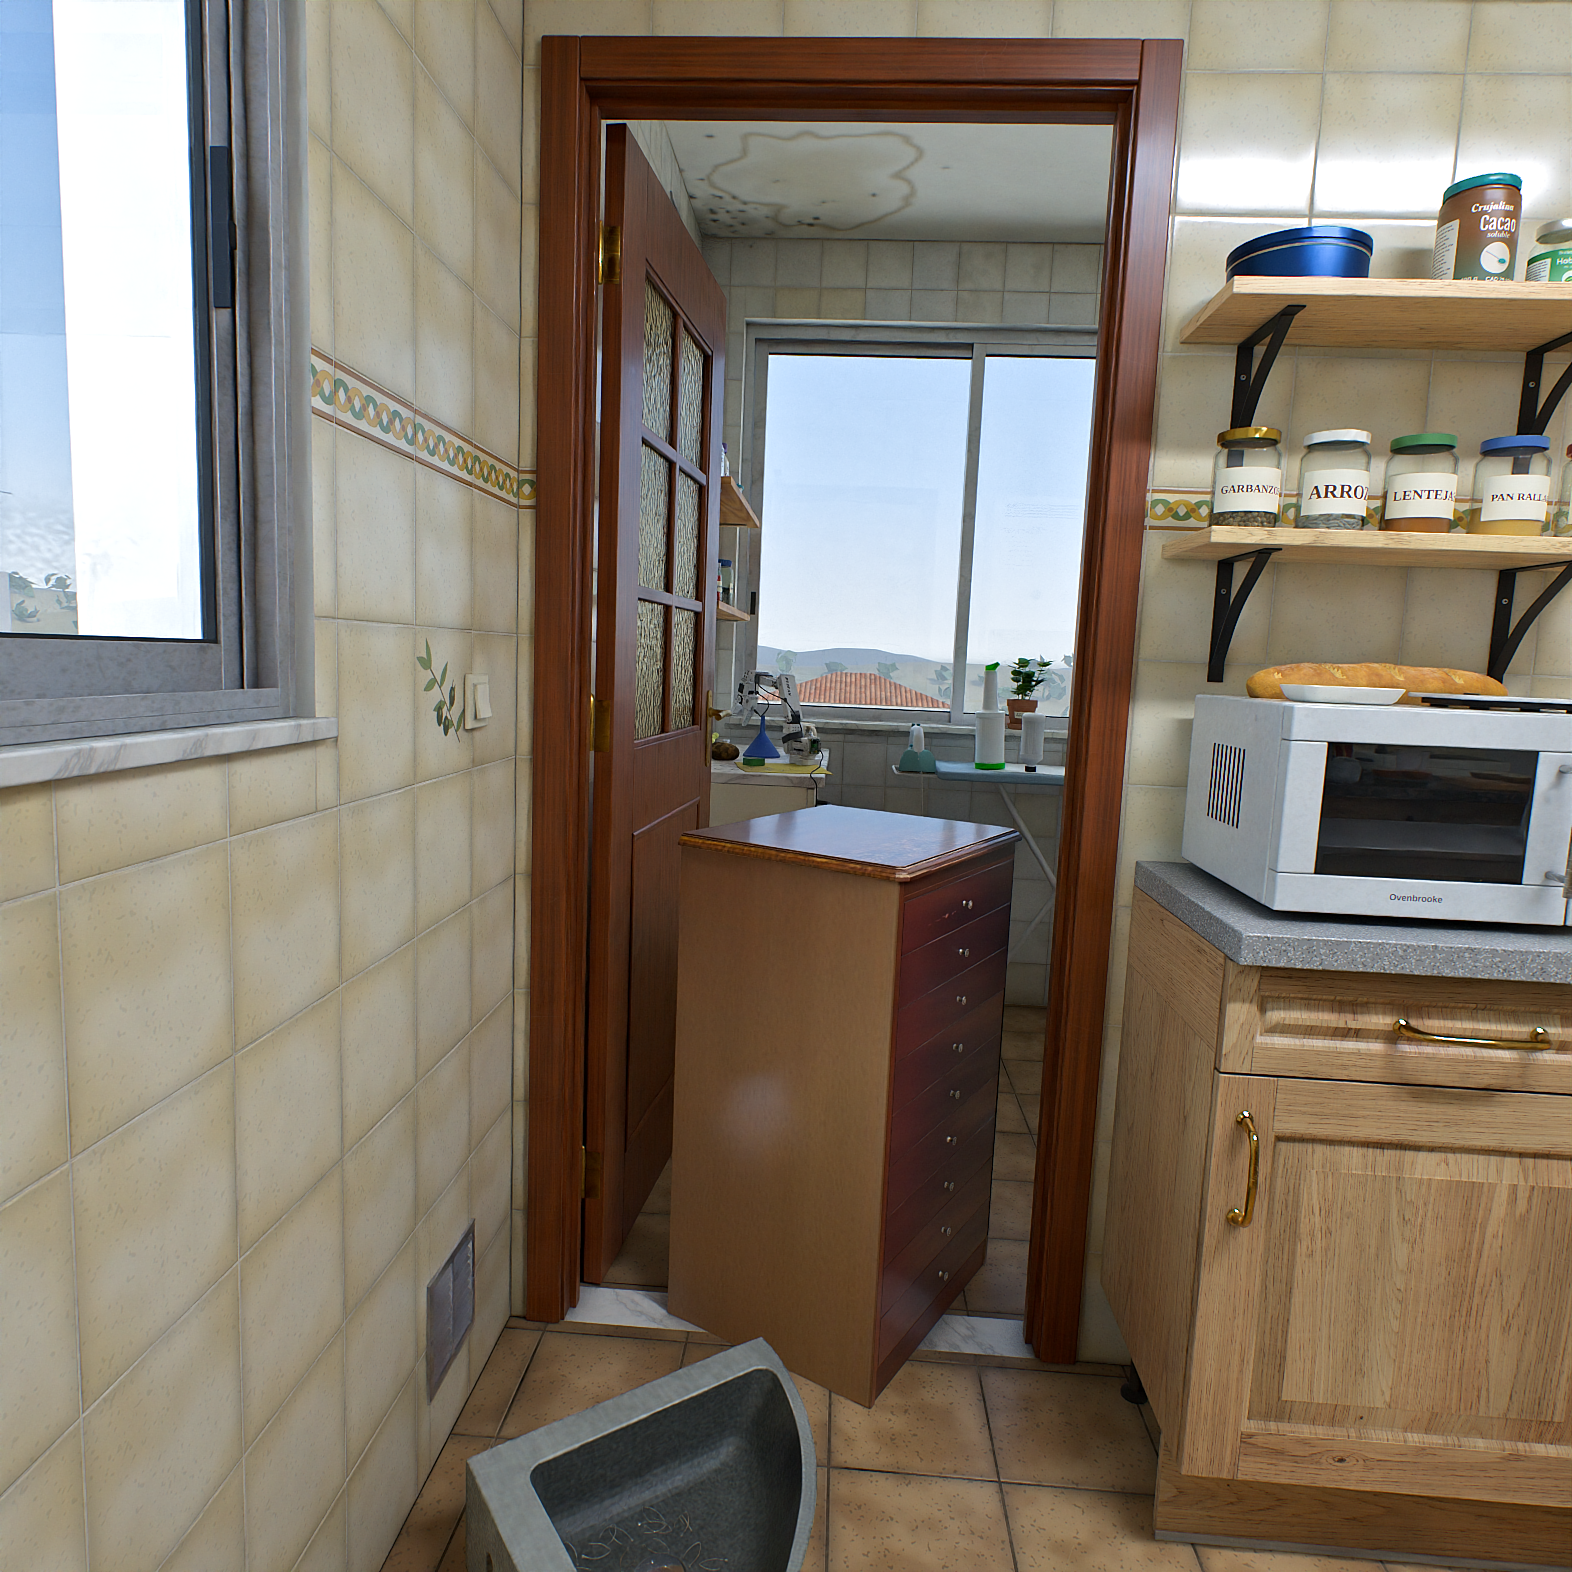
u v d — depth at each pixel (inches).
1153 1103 59.43
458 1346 61.23
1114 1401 65.99
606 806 71.35
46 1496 28.75
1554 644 62.30
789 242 133.36
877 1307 63.74
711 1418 57.22
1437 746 48.69
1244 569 62.93
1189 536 57.92
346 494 43.06
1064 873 67.21
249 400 39.41
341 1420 46.71
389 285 46.03
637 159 68.60
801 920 64.25
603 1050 73.46
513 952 68.82
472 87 54.49
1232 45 59.54
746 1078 67.57
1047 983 142.71
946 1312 74.37
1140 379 61.54
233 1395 37.85
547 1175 70.03
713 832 69.45
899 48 60.24
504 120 59.49
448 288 52.61
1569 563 56.10
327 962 43.35
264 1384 39.96
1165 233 60.50
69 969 28.65
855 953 62.32
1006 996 143.31
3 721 26.95
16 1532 27.72
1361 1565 54.49
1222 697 58.30
